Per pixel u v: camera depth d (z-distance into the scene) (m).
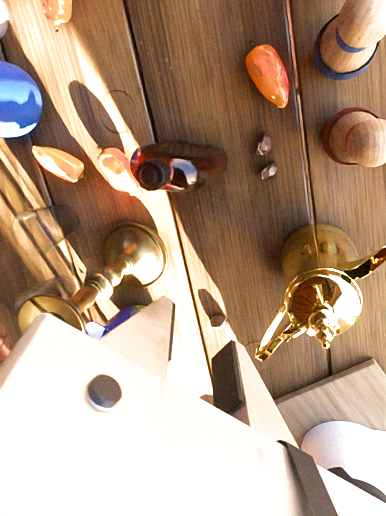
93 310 0.730
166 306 0.139
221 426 0.080
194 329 0.690
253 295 0.638
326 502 0.080
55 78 0.588
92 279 0.520
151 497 0.058
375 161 0.327
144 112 0.574
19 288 0.755
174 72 0.544
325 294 0.422
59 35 0.564
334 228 0.548
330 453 0.622
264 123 0.539
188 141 0.573
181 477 0.064
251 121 0.542
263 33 0.500
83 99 0.589
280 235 0.591
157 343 0.118
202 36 0.519
